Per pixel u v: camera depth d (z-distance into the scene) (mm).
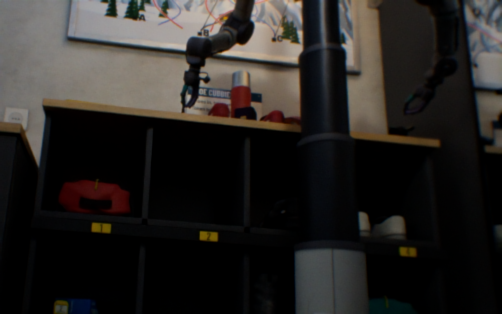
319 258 984
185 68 1848
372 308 1359
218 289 1550
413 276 1470
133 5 1873
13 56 1767
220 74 1862
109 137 1503
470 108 1449
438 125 1585
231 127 1375
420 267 1442
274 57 1887
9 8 1813
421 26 1719
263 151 1548
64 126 1436
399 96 1817
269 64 1902
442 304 1344
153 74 1824
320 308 959
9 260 1243
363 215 1427
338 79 1099
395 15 1889
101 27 1831
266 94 1866
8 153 1207
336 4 1169
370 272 1707
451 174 1506
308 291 986
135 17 1861
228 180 1539
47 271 1547
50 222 1232
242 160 1395
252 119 1411
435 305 1364
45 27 1813
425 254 1348
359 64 1932
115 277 1587
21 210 1357
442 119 1568
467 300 1397
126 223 1283
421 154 1481
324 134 1052
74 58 1797
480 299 1350
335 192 1016
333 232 995
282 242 1301
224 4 1930
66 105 1312
